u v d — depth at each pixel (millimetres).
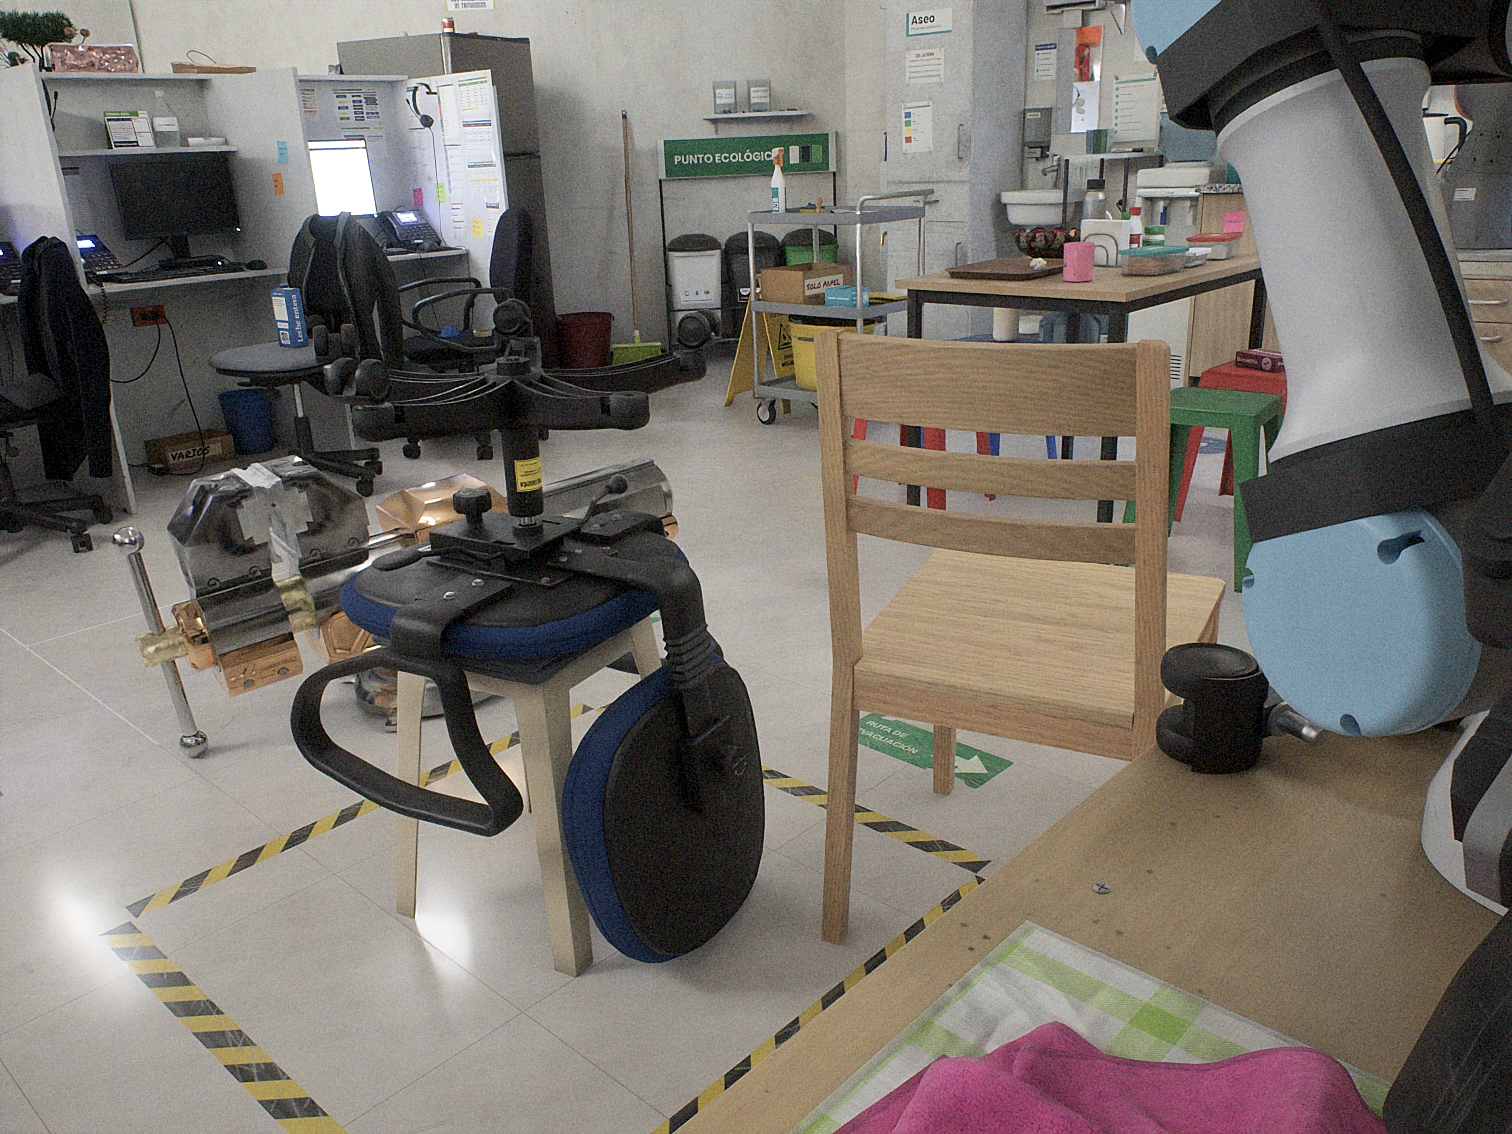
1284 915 512
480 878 1970
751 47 6252
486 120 4875
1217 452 4328
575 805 1576
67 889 1989
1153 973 481
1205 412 2989
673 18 6183
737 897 1810
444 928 1846
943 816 2091
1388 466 402
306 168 4326
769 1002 1657
